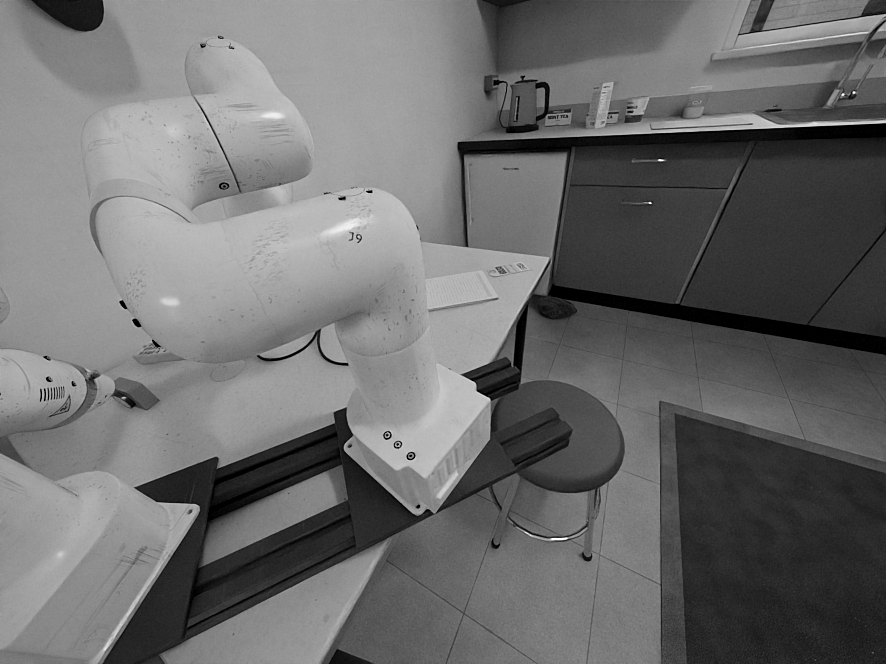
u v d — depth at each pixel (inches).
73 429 19.51
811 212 46.44
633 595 32.29
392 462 10.55
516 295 27.05
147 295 5.56
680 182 51.58
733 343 59.64
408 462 10.49
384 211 7.50
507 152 62.10
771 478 39.80
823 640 28.48
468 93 63.29
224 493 13.59
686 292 61.00
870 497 37.10
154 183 7.70
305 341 24.62
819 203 45.51
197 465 14.52
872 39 46.65
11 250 19.32
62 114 19.82
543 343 64.86
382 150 45.59
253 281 6.05
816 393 49.22
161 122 9.28
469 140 63.24
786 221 48.30
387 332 8.75
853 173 42.37
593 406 29.84
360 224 7.10
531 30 65.68
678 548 34.93
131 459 17.31
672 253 58.20
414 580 35.05
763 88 55.22
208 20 25.01
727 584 32.15
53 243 20.71
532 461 14.59
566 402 30.47
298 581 11.86
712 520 36.77
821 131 40.55
